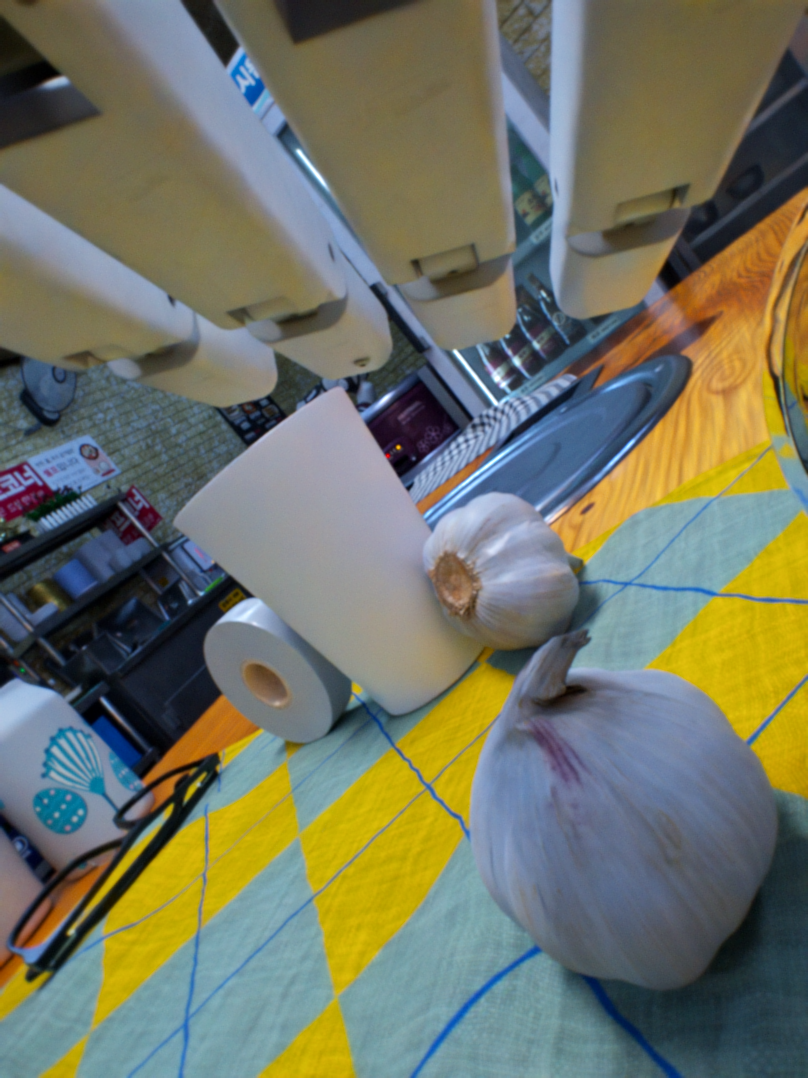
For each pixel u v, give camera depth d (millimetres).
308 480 246
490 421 1064
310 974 172
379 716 300
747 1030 91
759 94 50
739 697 148
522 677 109
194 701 2897
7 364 3913
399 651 263
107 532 3534
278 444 242
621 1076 98
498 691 236
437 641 266
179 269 60
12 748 430
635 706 101
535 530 228
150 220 52
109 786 454
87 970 268
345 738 308
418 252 65
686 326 610
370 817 223
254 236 57
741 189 2037
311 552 250
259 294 68
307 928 192
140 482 4197
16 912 403
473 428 1094
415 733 256
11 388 3877
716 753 95
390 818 213
